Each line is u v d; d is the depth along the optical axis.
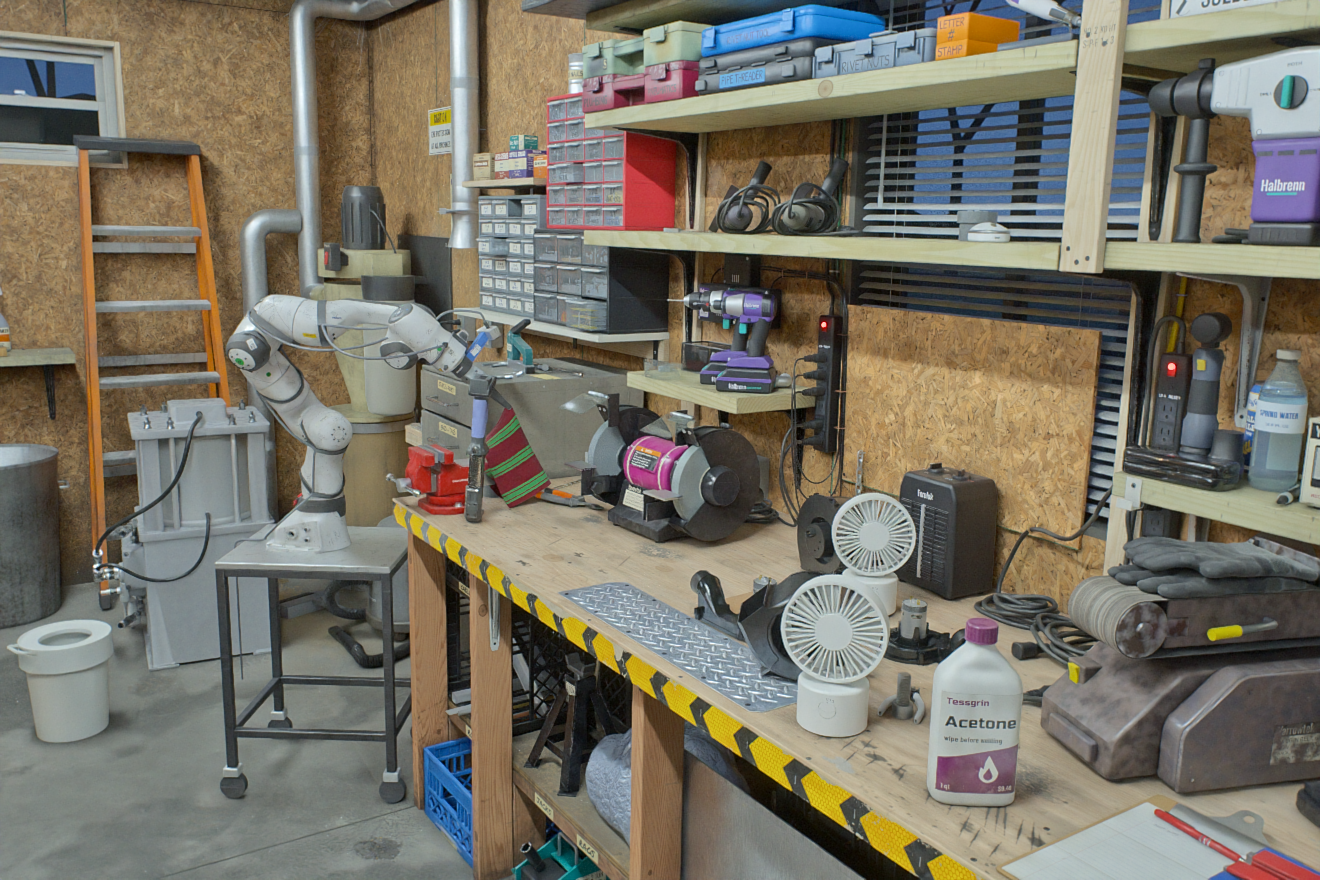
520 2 3.699
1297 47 1.374
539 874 2.509
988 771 1.344
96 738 3.300
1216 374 1.677
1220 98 1.453
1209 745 1.381
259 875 2.630
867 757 1.480
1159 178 1.791
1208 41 1.448
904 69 1.874
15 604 4.155
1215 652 1.416
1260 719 1.391
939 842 1.277
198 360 4.727
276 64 4.741
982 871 1.221
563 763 2.475
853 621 1.516
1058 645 1.787
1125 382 1.888
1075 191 1.613
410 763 3.188
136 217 4.546
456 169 3.973
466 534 2.493
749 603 1.771
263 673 3.795
